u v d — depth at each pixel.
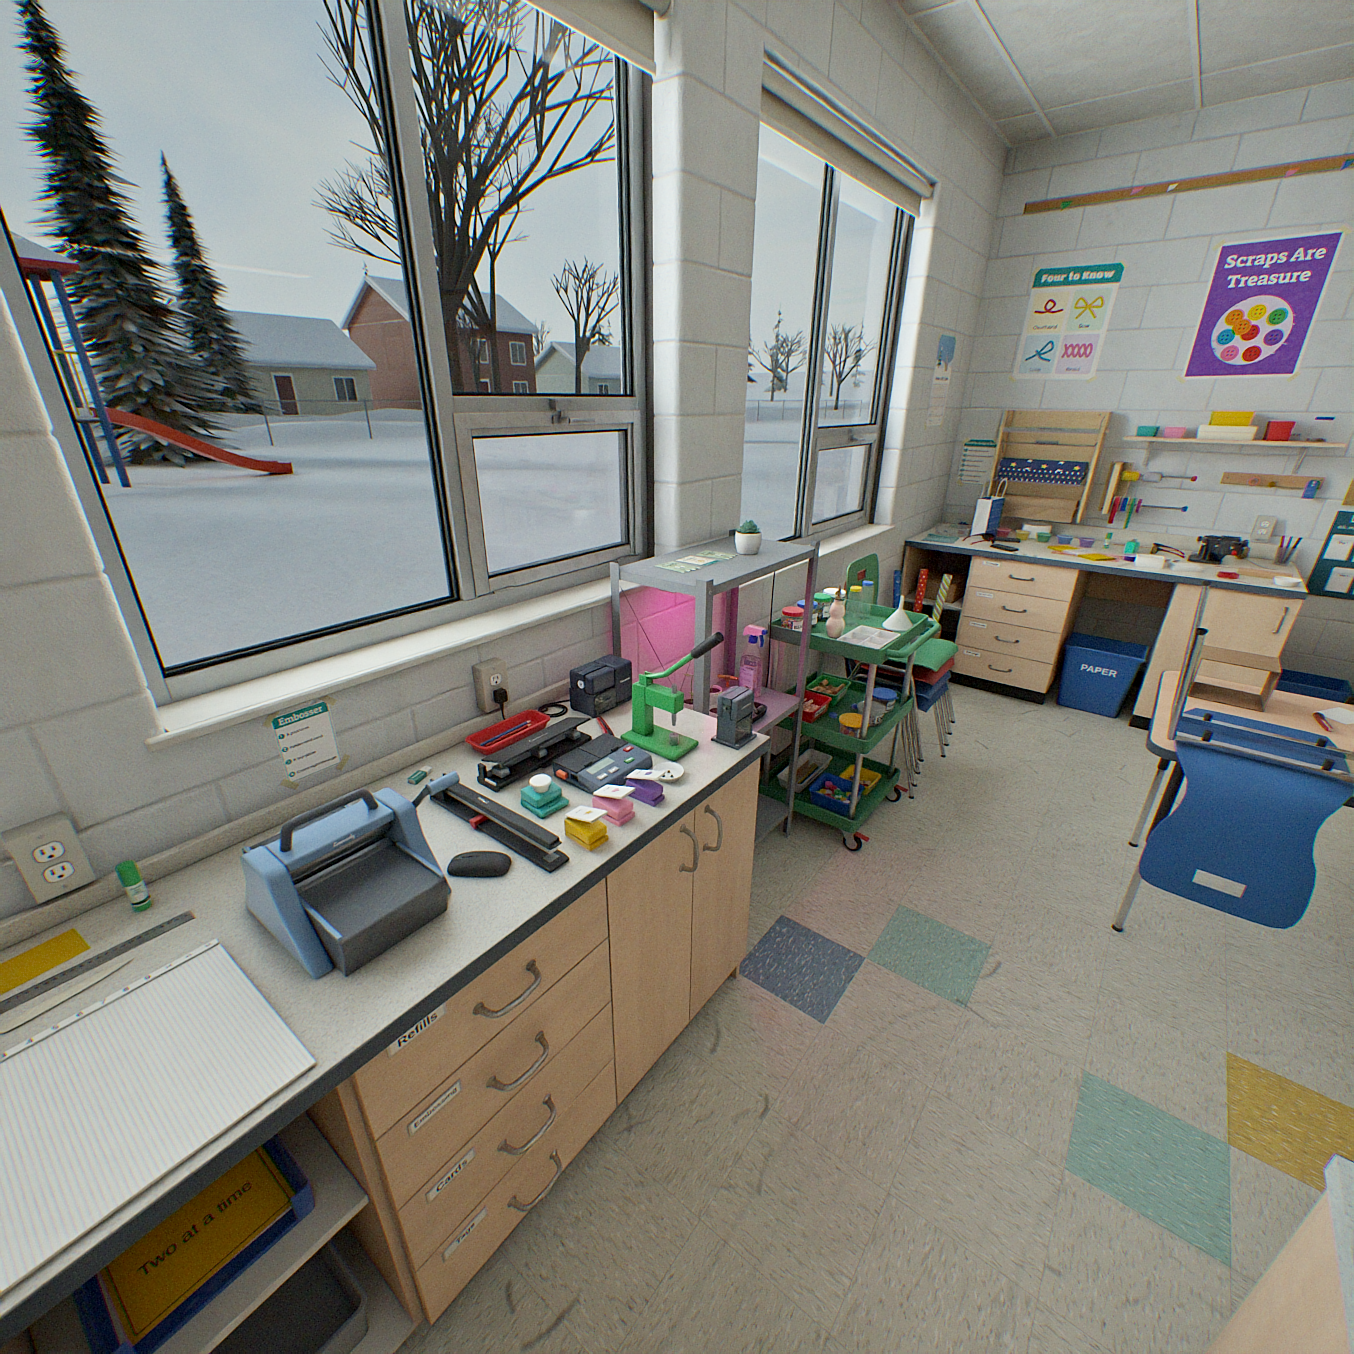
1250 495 3.400
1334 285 2.990
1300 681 3.430
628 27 1.538
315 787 1.311
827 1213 1.405
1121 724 3.531
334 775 1.365
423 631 1.581
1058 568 3.411
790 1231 1.375
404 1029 0.884
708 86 1.695
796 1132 1.560
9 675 0.928
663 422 1.985
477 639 1.546
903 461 3.527
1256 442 3.165
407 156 1.281
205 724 1.131
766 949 2.078
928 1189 1.449
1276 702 2.121
